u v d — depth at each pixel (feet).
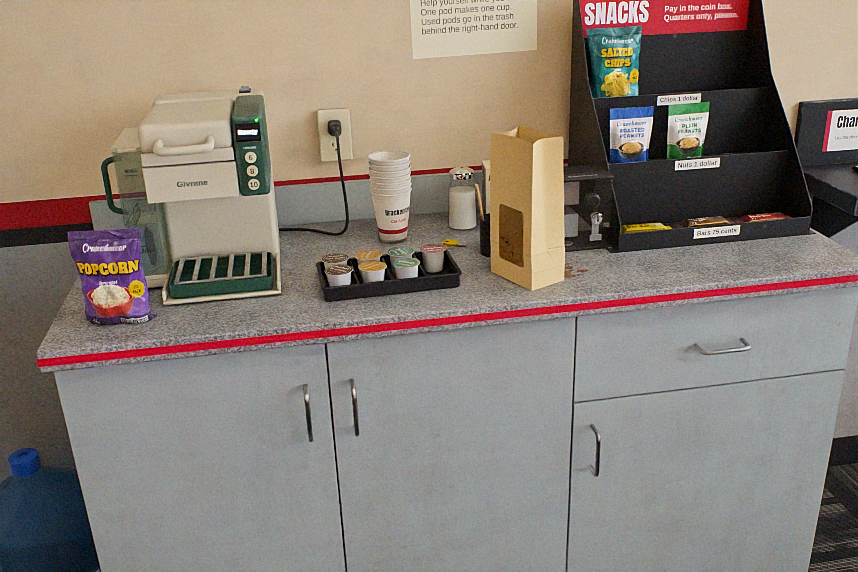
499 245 5.348
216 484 5.144
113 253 4.685
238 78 5.919
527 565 5.819
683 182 5.895
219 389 4.904
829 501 7.783
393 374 5.064
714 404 5.567
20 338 6.363
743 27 6.276
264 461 5.140
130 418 4.876
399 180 5.694
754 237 5.746
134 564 5.263
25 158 5.875
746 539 6.086
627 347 5.278
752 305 5.321
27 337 6.370
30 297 6.257
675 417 5.552
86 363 4.611
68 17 5.581
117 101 5.838
